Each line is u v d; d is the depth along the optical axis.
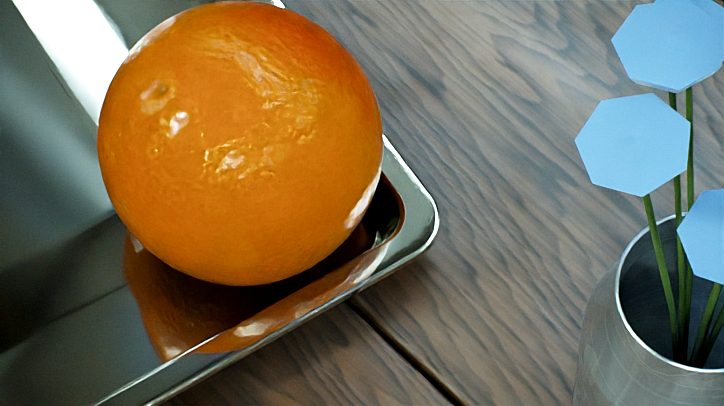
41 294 0.641
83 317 0.638
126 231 0.652
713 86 0.681
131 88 0.593
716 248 0.451
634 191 0.433
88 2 0.703
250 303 0.640
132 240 0.651
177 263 0.607
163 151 0.582
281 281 0.644
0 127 0.673
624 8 0.699
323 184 0.590
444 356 0.630
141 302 0.641
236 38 0.589
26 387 0.626
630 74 0.443
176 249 0.598
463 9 0.700
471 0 0.702
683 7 0.451
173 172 0.582
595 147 0.439
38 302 0.640
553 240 0.651
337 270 0.626
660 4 0.452
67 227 0.652
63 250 0.649
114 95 0.600
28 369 0.629
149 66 0.592
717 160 0.666
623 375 0.533
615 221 0.655
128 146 0.589
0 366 0.630
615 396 0.537
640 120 0.440
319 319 0.638
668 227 0.541
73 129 0.672
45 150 0.668
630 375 0.531
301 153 0.583
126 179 0.593
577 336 0.633
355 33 0.695
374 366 0.629
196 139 0.578
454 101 0.680
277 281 0.644
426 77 0.685
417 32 0.695
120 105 0.595
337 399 0.623
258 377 0.628
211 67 0.583
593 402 0.552
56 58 0.688
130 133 0.589
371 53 0.691
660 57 0.443
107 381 0.627
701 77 0.440
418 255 0.630
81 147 0.668
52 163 0.665
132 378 0.627
